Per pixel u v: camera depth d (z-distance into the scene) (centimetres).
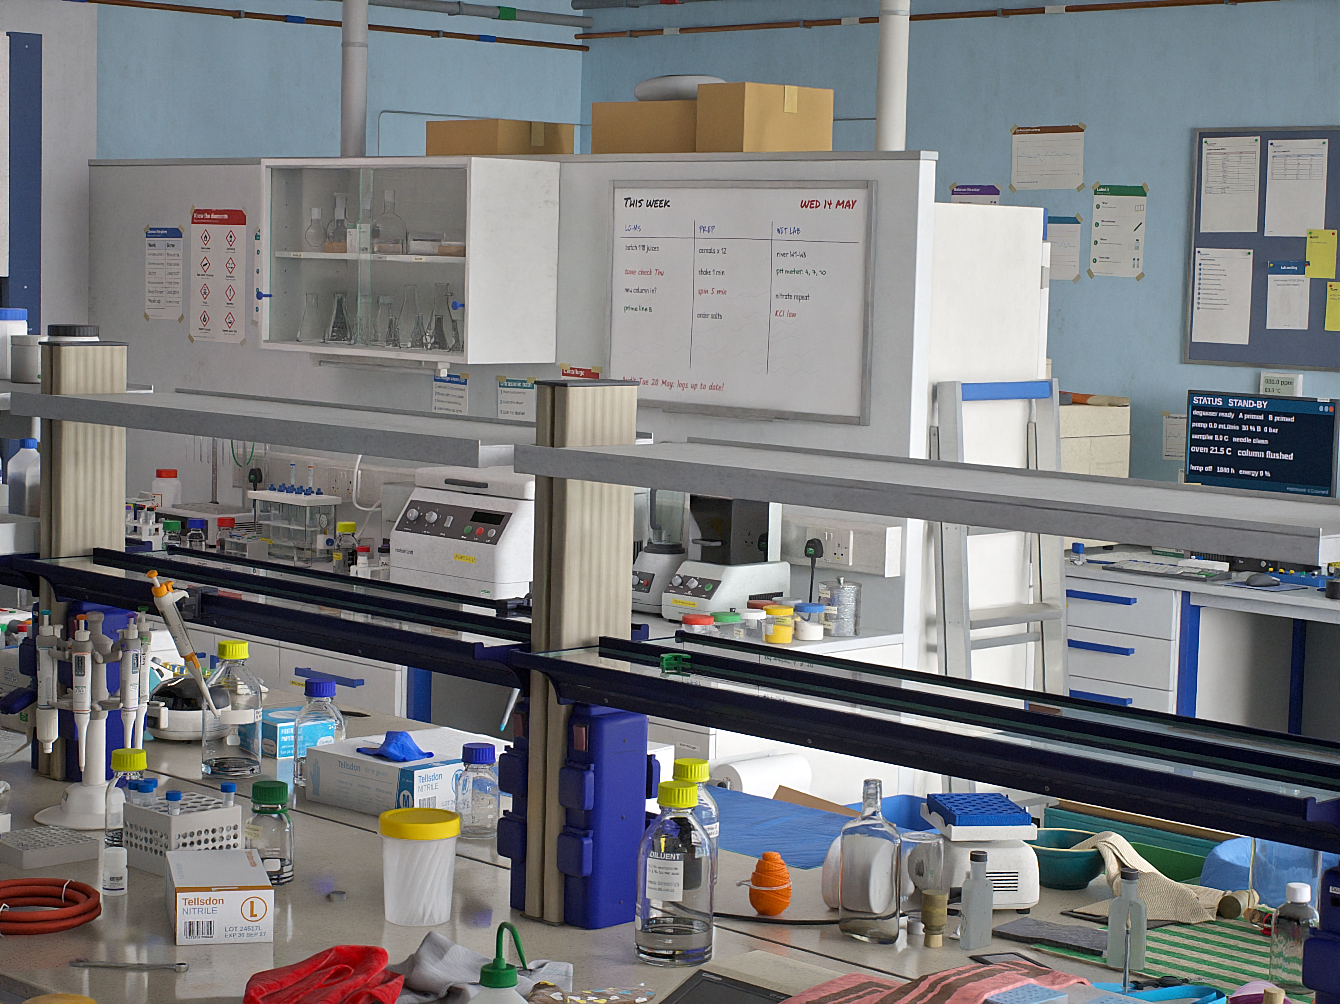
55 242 890.8
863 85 947.9
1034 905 379.5
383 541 741.0
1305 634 824.3
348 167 747.0
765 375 678.8
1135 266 868.7
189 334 859.9
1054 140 889.5
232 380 844.6
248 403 432.3
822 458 347.2
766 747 620.0
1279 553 266.7
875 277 652.9
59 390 442.6
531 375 743.9
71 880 361.3
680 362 700.3
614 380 363.7
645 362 709.6
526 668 362.1
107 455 449.9
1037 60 893.1
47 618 413.4
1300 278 824.0
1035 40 893.3
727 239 686.1
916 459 341.3
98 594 434.7
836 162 660.2
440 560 674.4
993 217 665.9
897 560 650.4
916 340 645.7
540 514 359.1
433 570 676.5
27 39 777.9
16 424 495.5
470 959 330.3
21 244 782.2
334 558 738.1
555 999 318.6
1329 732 819.5
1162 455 864.6
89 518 448.4
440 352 722.3
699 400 695.9
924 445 651.2
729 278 686.2
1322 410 790.1
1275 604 757.5
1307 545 264.4
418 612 388.0
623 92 1034.9
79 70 891.8
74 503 446.1
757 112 699.9
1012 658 686.4
